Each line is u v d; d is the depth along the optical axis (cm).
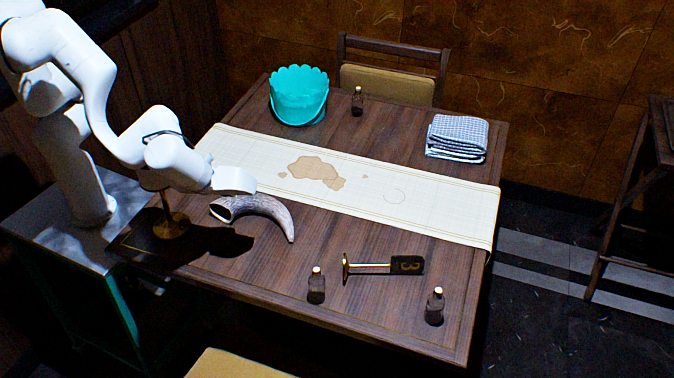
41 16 95.7
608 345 192.6
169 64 214.9
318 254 126.3
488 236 130.9
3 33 91.6
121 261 127.4
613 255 224.4
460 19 203.9
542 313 202.3
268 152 155.3
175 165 98.4
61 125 121.8
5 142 150.3
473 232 132.1
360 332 110.9
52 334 186.7
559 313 202.4
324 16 223.4
